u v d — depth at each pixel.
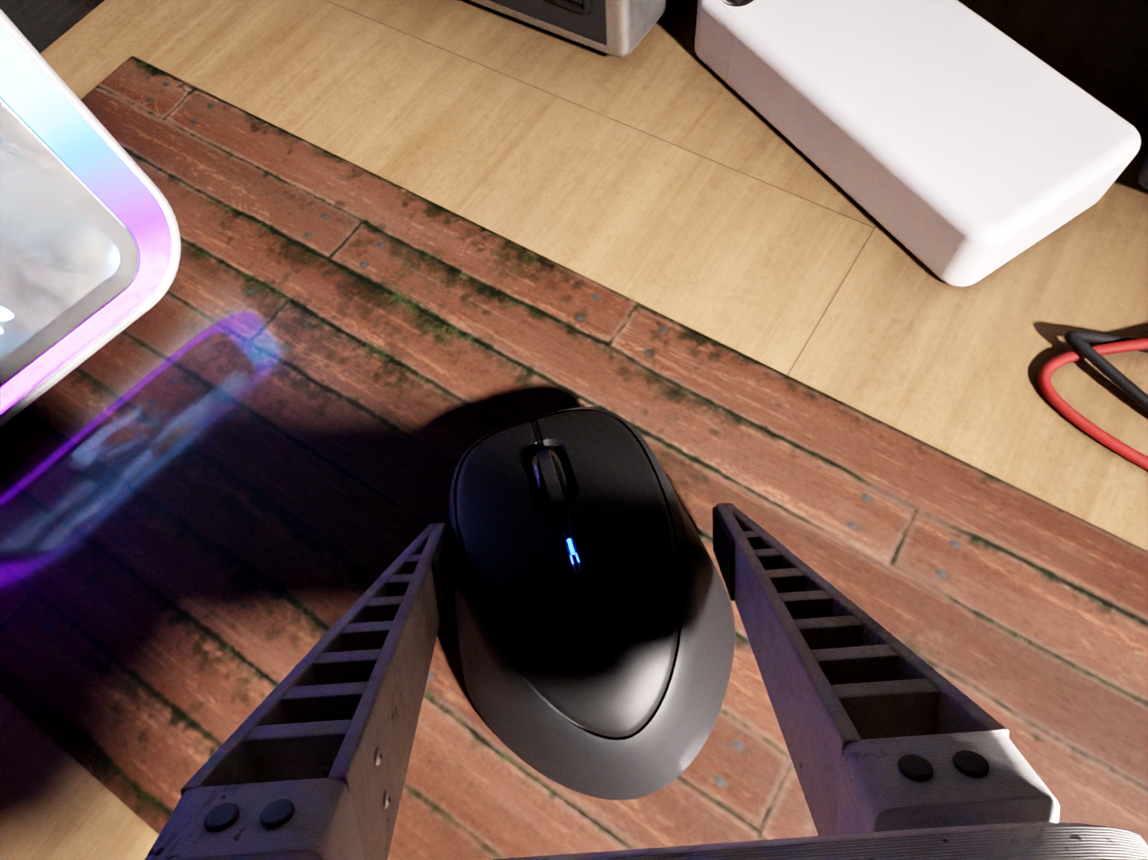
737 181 0.264
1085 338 0.223
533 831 0.184
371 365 0.242
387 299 0.253
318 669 0.137
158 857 0.097
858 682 0.129
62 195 0.219
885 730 0.120
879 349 0.233
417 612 0.158
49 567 0.221
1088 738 0.184
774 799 0.183
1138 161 0.255
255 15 0.318
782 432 0.223
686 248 0.253
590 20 0.275
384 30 0.309
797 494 0.215
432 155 0.279
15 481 0.234
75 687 0.206
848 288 0.243
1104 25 0.282
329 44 0.308
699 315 0.242
